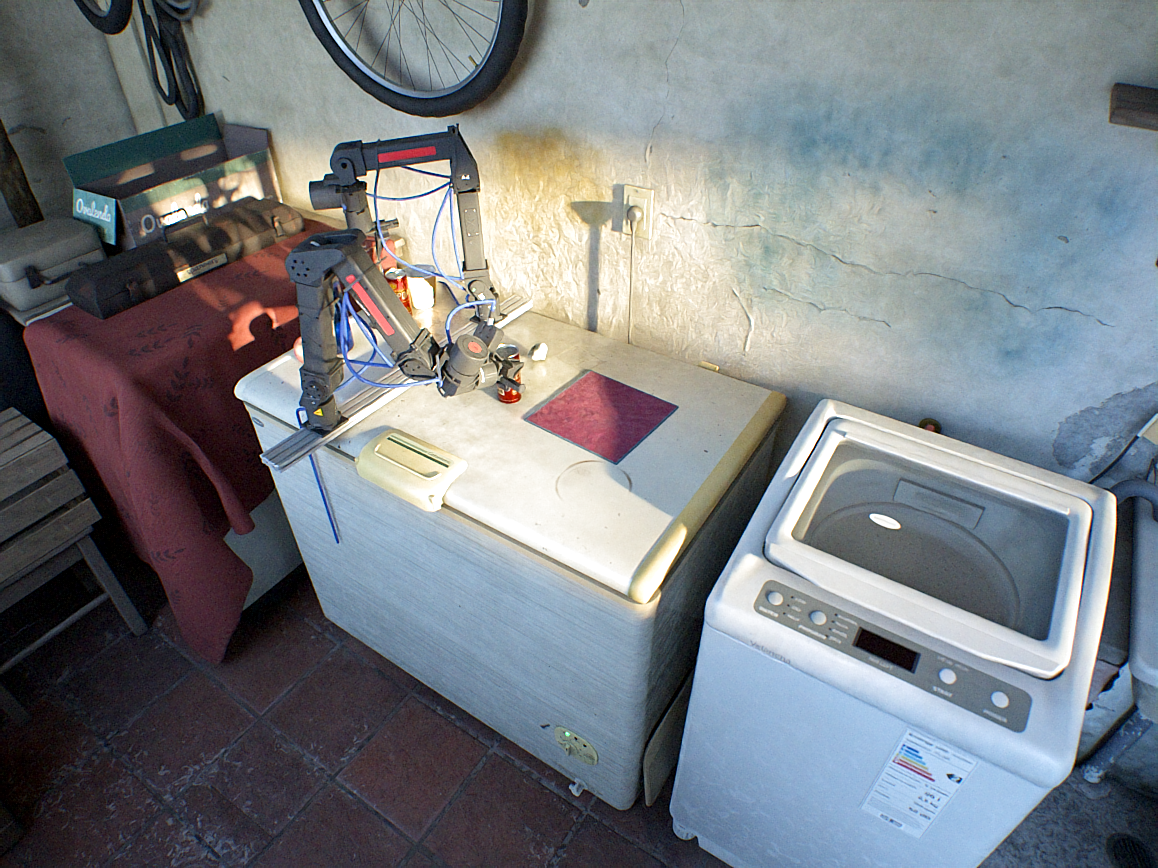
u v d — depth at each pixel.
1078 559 1.064
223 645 1.930
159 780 1.755
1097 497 1.161
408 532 1.492
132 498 1.660
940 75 1.163
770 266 1.529
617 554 1.181
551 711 1.572
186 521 1.703
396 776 1.774
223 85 2.242
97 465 1.800
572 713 1.518
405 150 1.458
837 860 1.295
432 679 1.883
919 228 1.315
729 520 1.471
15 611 2.172
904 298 1.402
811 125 1.325
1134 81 1.019
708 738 1.314
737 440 1.412
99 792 1.726
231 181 2.156
